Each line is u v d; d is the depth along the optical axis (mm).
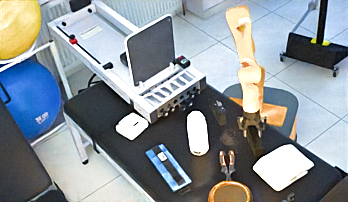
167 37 2480
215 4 4070
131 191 2811
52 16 3243
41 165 2239
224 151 2275
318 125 3028
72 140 3180
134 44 2343
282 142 2274
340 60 3323
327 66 3292
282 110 2728
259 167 2132
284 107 2744
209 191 2113
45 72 3047
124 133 2384
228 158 2241
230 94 2893
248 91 2111
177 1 3964
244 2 4200
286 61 3533
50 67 3427
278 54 3605
